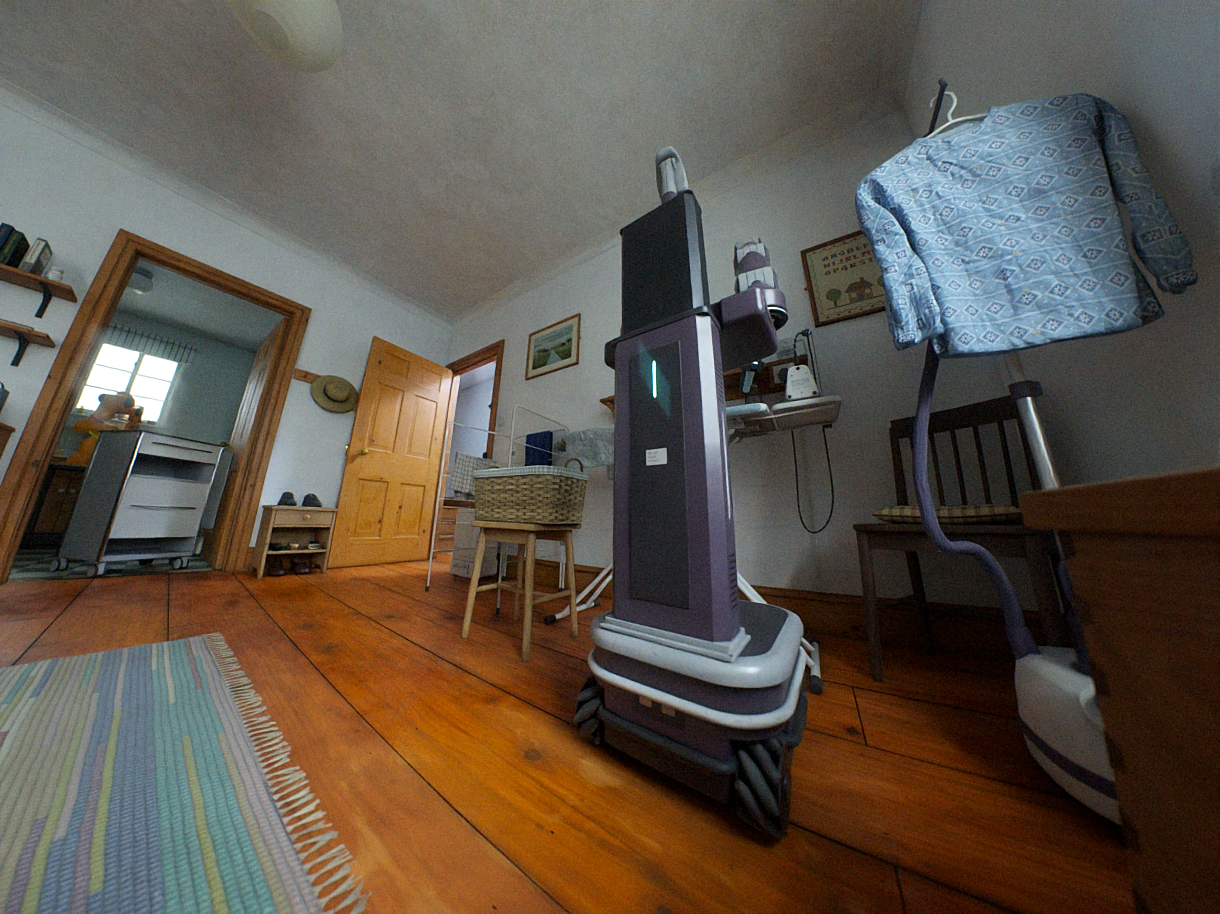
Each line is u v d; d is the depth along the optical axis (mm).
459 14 1249
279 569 1951
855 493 1269
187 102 1497
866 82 1421
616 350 772
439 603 1567
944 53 1049
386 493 2691
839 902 331
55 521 2329
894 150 1428
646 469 646
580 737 633
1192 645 173
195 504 1983
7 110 1371
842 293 1440
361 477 2528
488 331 3154
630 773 539
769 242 1701
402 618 1313
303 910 306
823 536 1301
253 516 2066
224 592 1494
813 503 1347
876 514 910
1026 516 303
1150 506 181
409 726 639
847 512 1272
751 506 1487
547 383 2483
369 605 1463
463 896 338
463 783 503
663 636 552
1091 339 712
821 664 960
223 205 2063
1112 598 229
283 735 578
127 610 1140
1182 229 494
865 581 909
